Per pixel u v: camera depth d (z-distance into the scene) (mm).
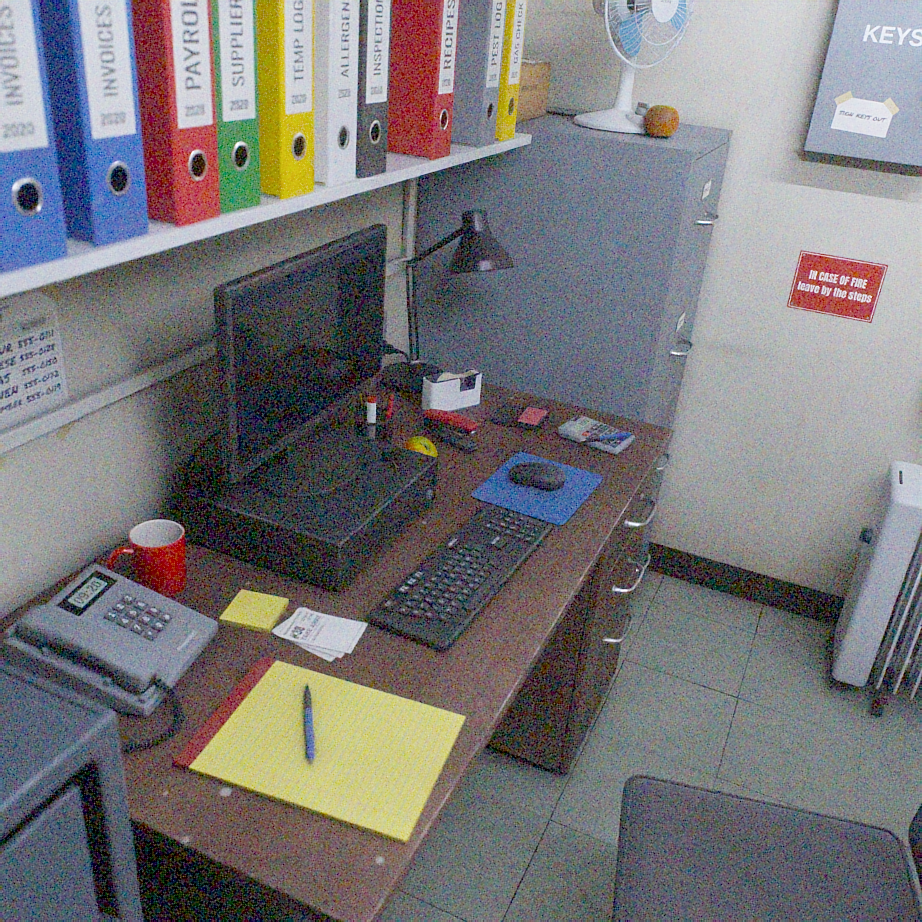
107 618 1230
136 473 1490
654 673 2432
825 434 2481
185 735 1128
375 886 961
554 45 2375
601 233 2005
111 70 876
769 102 2221
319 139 1251
